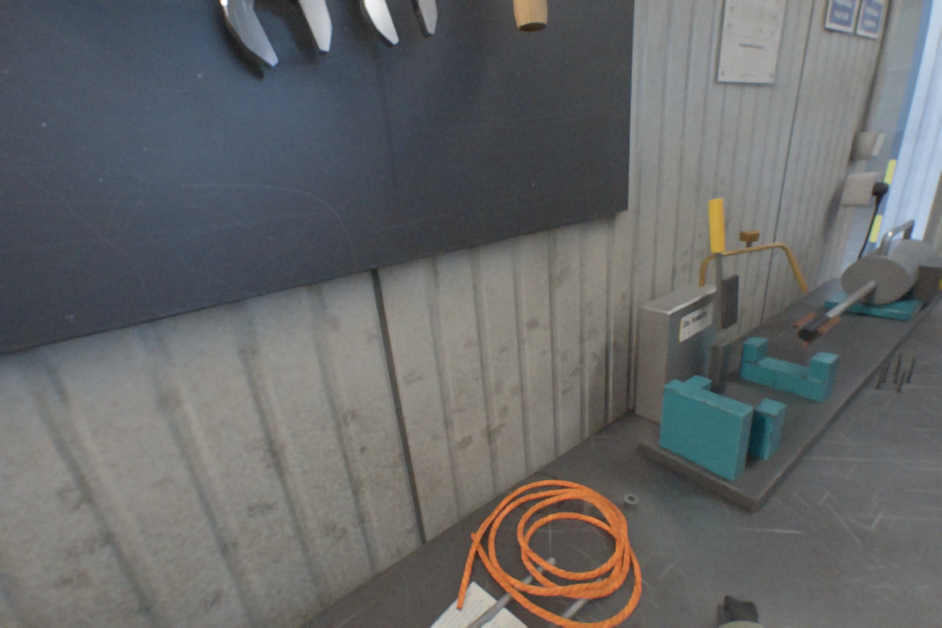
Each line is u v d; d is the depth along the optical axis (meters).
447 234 0.436
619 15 0.511
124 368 0.311
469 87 0.413
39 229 0.260
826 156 1.061
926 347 0.822
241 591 0.403
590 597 0.413
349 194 0.367
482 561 0.473
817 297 1.118
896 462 0.554
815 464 0.562
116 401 0.312
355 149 0.361
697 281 0.809
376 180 0.378
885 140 7.473
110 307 0.288
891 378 0.734
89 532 0.321
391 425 0.463
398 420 0.467
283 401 0.386
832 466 0.557
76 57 0.254
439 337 0.475
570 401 0.650
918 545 0.444
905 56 7.028
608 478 0.574
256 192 0.324
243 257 0.329
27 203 0.255
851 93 1.061
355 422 0.436
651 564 0.450
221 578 0.389
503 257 0.505
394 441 0.470
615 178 0.575
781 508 0.502
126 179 0.278
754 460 0.552
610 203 0.581
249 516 0.390
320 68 0.331
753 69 0.743
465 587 0.439
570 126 0.504
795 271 0.706
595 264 0.611
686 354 0.663
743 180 0.828
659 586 0.427
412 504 0.507
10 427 0.282
